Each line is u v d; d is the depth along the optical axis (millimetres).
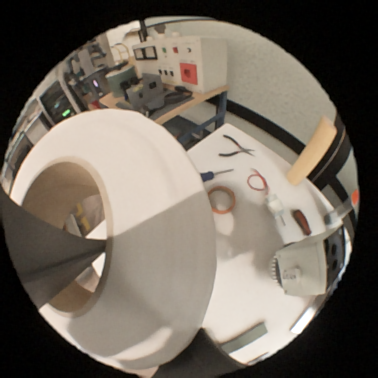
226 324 224
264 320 209
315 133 200
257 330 192
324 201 301
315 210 297
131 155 58
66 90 1472
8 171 1352
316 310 148
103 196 53
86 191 98
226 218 329
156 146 59
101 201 1260
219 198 353
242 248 294
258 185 355
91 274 966
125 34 1416
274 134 561
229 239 307
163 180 53
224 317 232
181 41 301
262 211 323
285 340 145
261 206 329
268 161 385
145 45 399
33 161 62
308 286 120
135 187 53
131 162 57
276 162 380
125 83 445
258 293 244
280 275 199
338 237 108
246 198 344
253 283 256
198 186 52
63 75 1355
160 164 55
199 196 51
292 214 307
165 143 59
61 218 95
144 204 51
